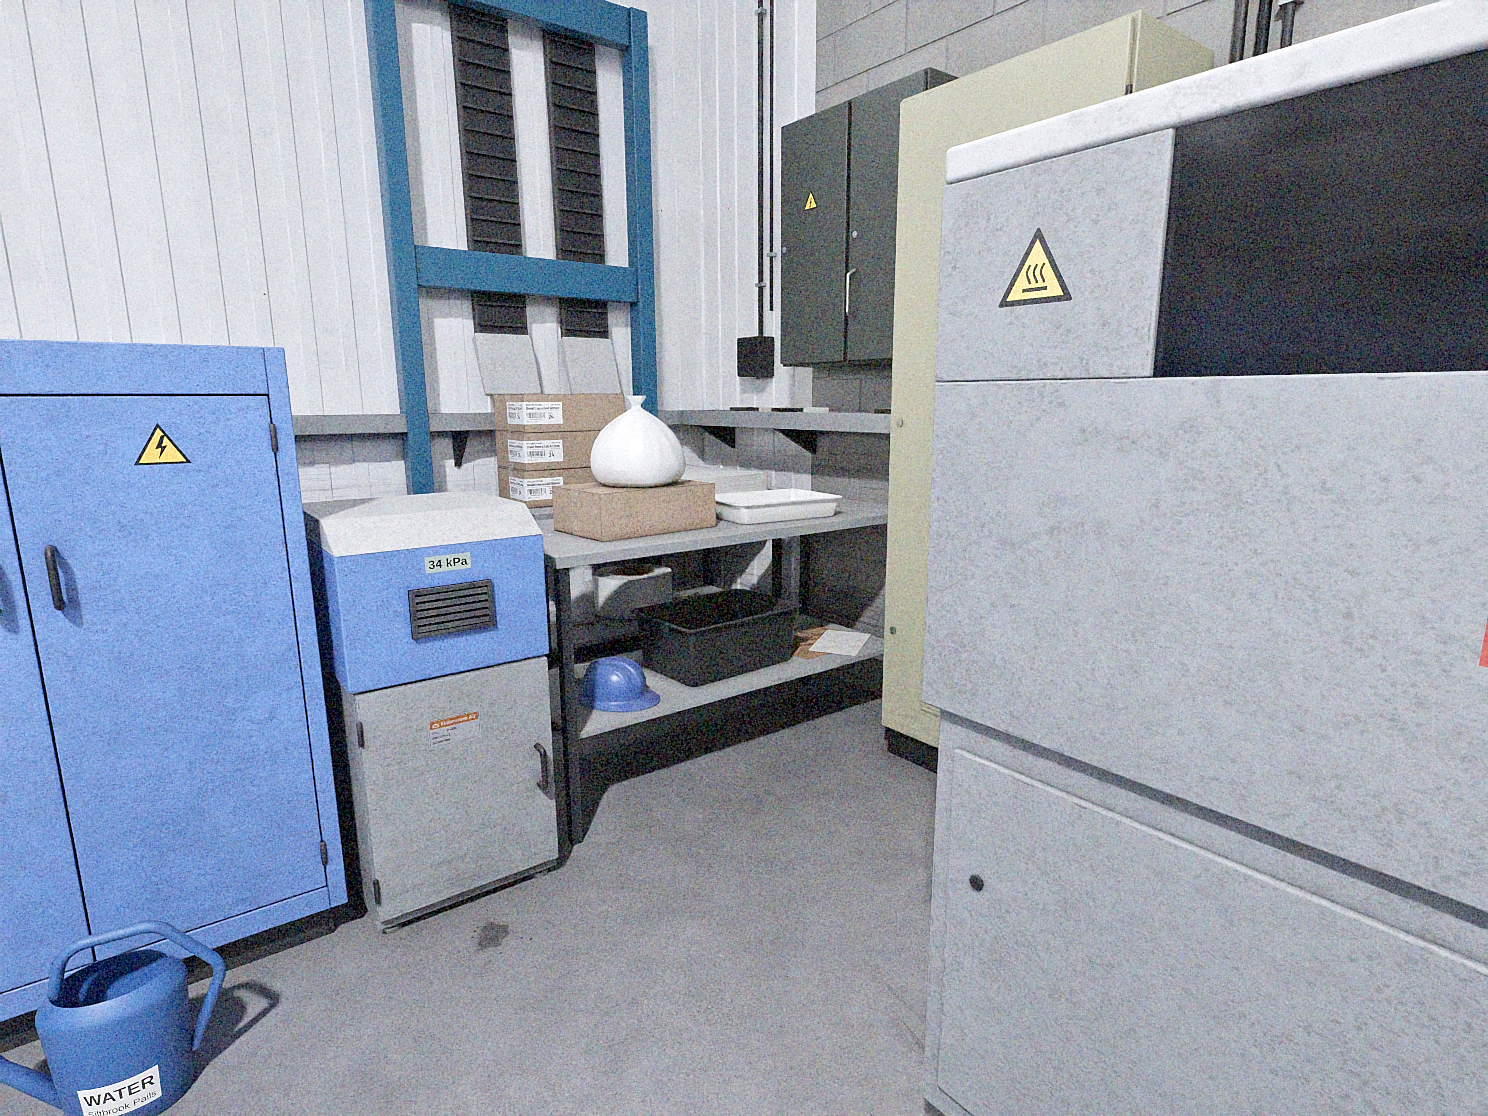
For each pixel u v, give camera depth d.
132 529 1.652
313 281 3.289
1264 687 0.891
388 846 1.992
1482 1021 0.782
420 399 3.424
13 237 2.734
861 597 3.723
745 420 3.818
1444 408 0.741
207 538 1.733
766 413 3.689
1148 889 1.037
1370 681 0.813
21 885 1.632
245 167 3.085
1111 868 1.075
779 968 1.938
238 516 1.761
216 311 3.100
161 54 2.893
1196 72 2.260
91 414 1.584
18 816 1.612
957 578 1.206
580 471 3.393
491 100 3.532
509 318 3.704
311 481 3.397
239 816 1.854
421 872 2.054
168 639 1.718
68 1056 1.452
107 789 1.694
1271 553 0.869
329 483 3.431
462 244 3.618
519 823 2.202
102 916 1.723
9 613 1.556
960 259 1.132
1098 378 0.999
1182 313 1.556
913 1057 1.675
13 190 2.717
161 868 1.776
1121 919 1.072
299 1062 1.669
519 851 2.215
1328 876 0.882
